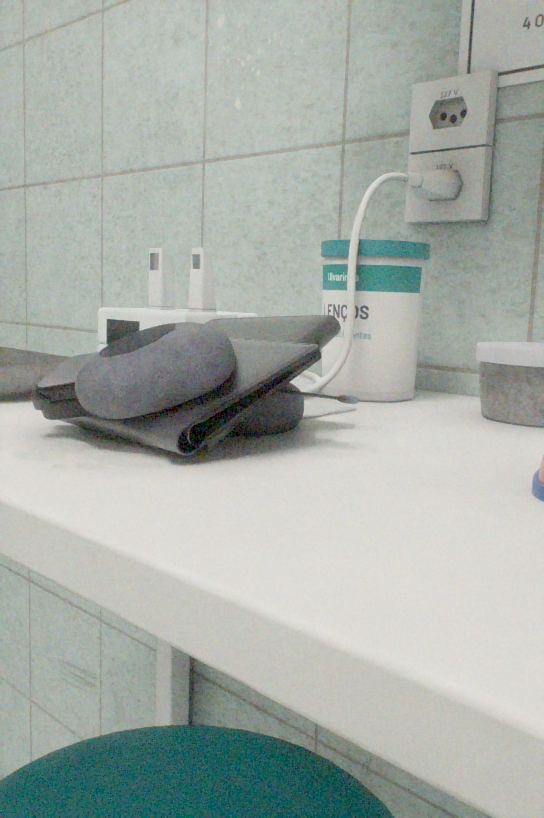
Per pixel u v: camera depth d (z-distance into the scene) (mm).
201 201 885
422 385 698
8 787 571
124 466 355
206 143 872
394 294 584
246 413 379
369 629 190
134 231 977
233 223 852
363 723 181
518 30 608
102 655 1107
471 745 161
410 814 746
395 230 705
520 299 627
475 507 306
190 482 330
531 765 152
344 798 572
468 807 700
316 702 191
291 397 456
